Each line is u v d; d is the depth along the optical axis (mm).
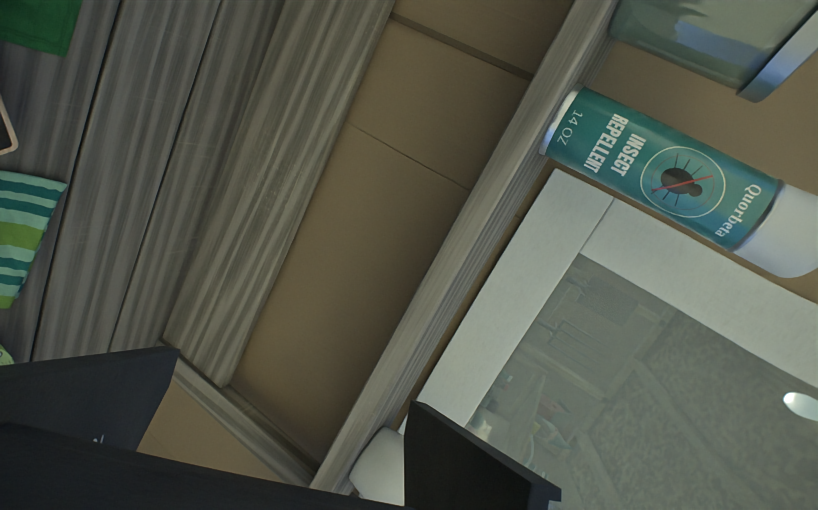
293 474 666
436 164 596
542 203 528
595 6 333
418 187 610
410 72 599
